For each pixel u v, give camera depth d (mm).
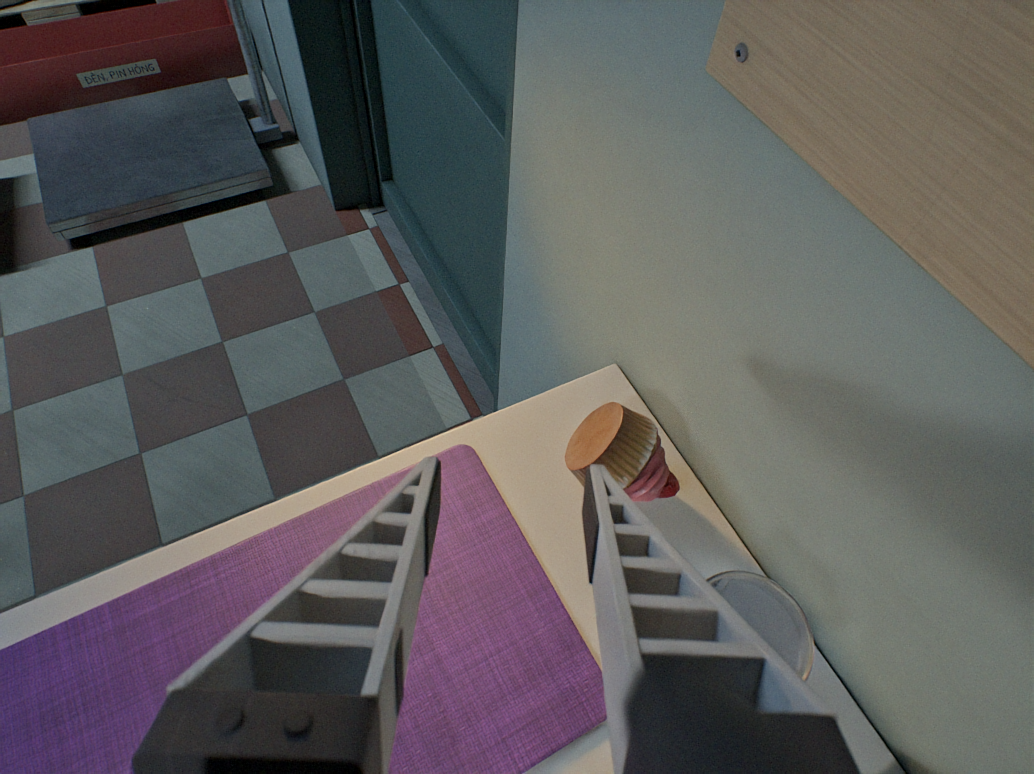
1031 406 248
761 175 329
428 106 1204
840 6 247
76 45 1894
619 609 140
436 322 1519
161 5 1917
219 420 1344
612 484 187
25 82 1750
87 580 423
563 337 633
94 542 1192
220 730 108
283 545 440
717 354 417
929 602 330
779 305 351
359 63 1423
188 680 117
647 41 371
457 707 393
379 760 120
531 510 468
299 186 1742
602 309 538
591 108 447
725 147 345
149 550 1191
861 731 402
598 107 439
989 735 325
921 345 281
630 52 388
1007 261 225
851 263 299
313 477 1288
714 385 432
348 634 129
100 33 1899
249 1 1748
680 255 415
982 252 232
